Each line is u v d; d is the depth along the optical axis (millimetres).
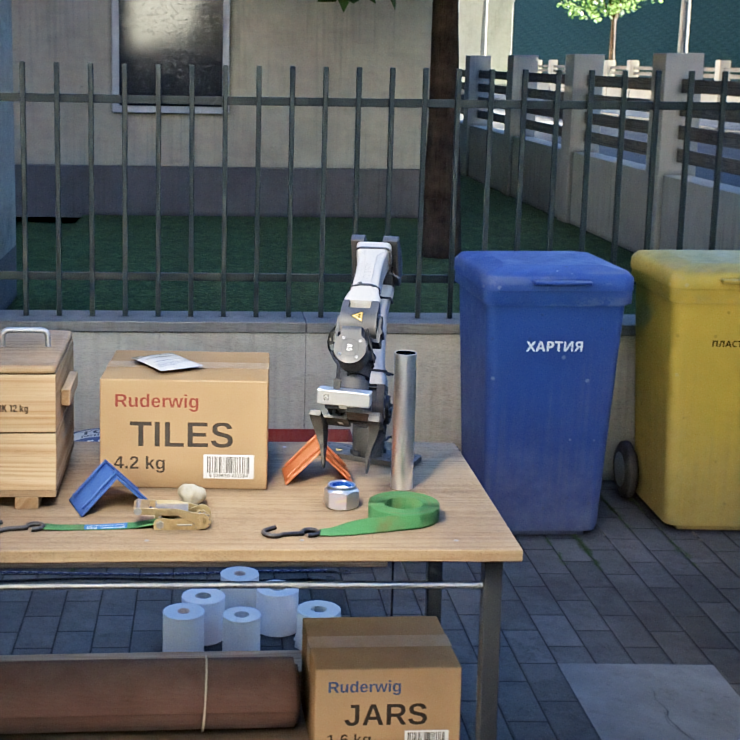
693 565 4153
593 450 4305
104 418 2383
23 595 3830
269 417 4867
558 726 3139
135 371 2431
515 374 4223
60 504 2311
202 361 2519
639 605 3840
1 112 7712
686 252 4540
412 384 2384
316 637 2478
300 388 4855
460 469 2544
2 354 2323
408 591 3899
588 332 4209
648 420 4579
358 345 2278
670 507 4432
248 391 2374
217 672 2452
